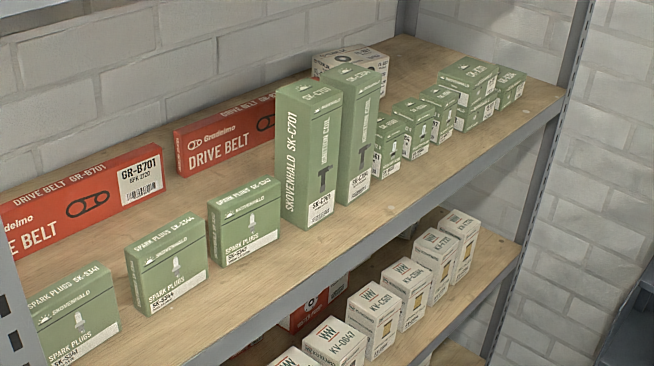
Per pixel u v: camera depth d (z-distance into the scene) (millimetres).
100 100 962
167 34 1007
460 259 1374
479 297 1405
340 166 867
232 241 758
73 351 620
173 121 1081
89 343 635
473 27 1478
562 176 1477
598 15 1266
